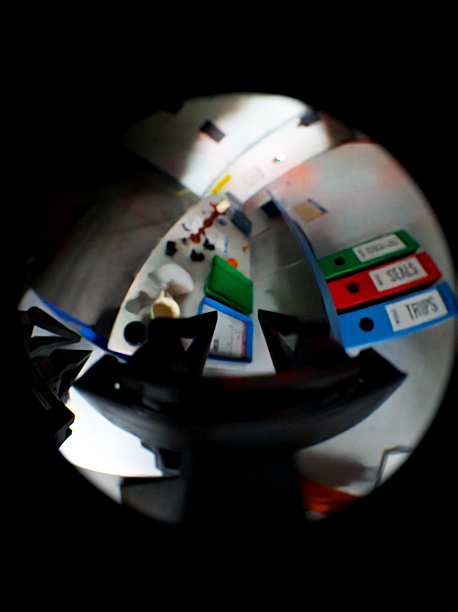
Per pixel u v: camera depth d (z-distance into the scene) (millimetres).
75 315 464
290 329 60
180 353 53
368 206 325
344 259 227
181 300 439
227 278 681
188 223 547
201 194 2065
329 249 527
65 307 388
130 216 915
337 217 507
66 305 397
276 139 802
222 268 670
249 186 1886
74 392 112
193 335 69
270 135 738
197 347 89
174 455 179
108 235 719
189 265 503
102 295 688
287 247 779
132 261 956
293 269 684
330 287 245
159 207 1271
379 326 139
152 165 1099
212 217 438
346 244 447
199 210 646
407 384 122
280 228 914
